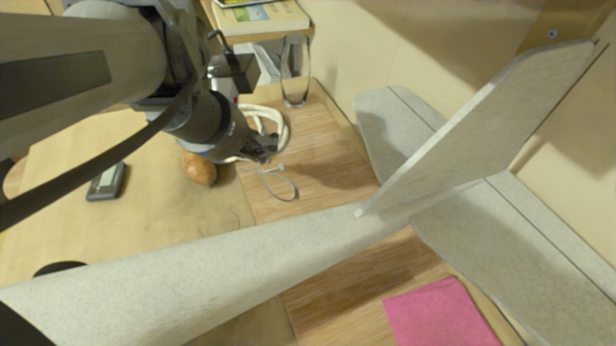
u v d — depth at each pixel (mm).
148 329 206
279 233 252
